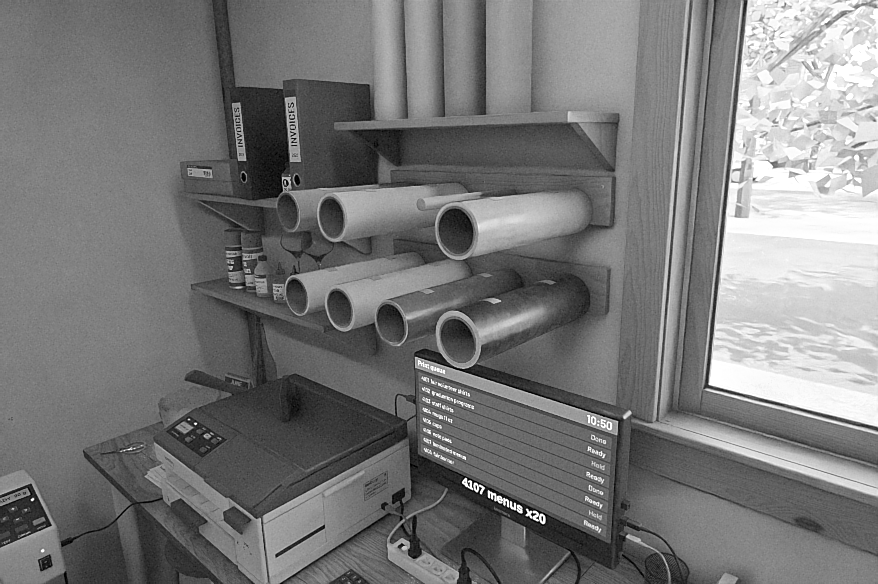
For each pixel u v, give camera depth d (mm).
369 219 1179
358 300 1195
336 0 1626
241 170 1629
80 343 1870
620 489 1105
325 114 1465
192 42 1984
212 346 2212
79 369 1880
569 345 1346
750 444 1137
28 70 1660
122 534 1933
